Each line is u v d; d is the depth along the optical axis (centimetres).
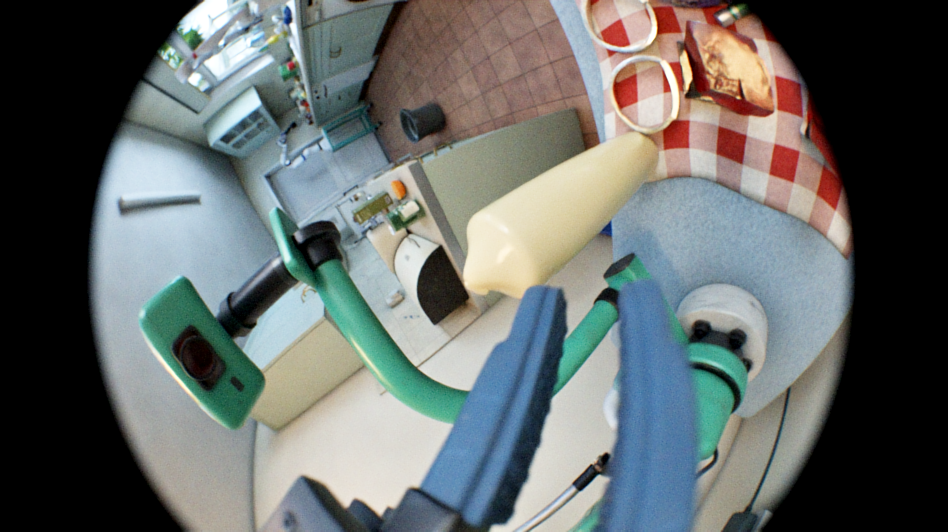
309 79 128.3
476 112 140.2
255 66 93.6
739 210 10.6
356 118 295.0
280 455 60.0
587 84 16.7
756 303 11.0
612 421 33.3
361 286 161.5
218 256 122.7
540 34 66.7
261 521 28.8
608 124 18.1
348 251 270.5
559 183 10.3
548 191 9.9
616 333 37.4
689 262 18.6
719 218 13.1
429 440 56.3
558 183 10.3
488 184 74.8
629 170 12.1
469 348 80.2
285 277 12.1
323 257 12.6
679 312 19.9
